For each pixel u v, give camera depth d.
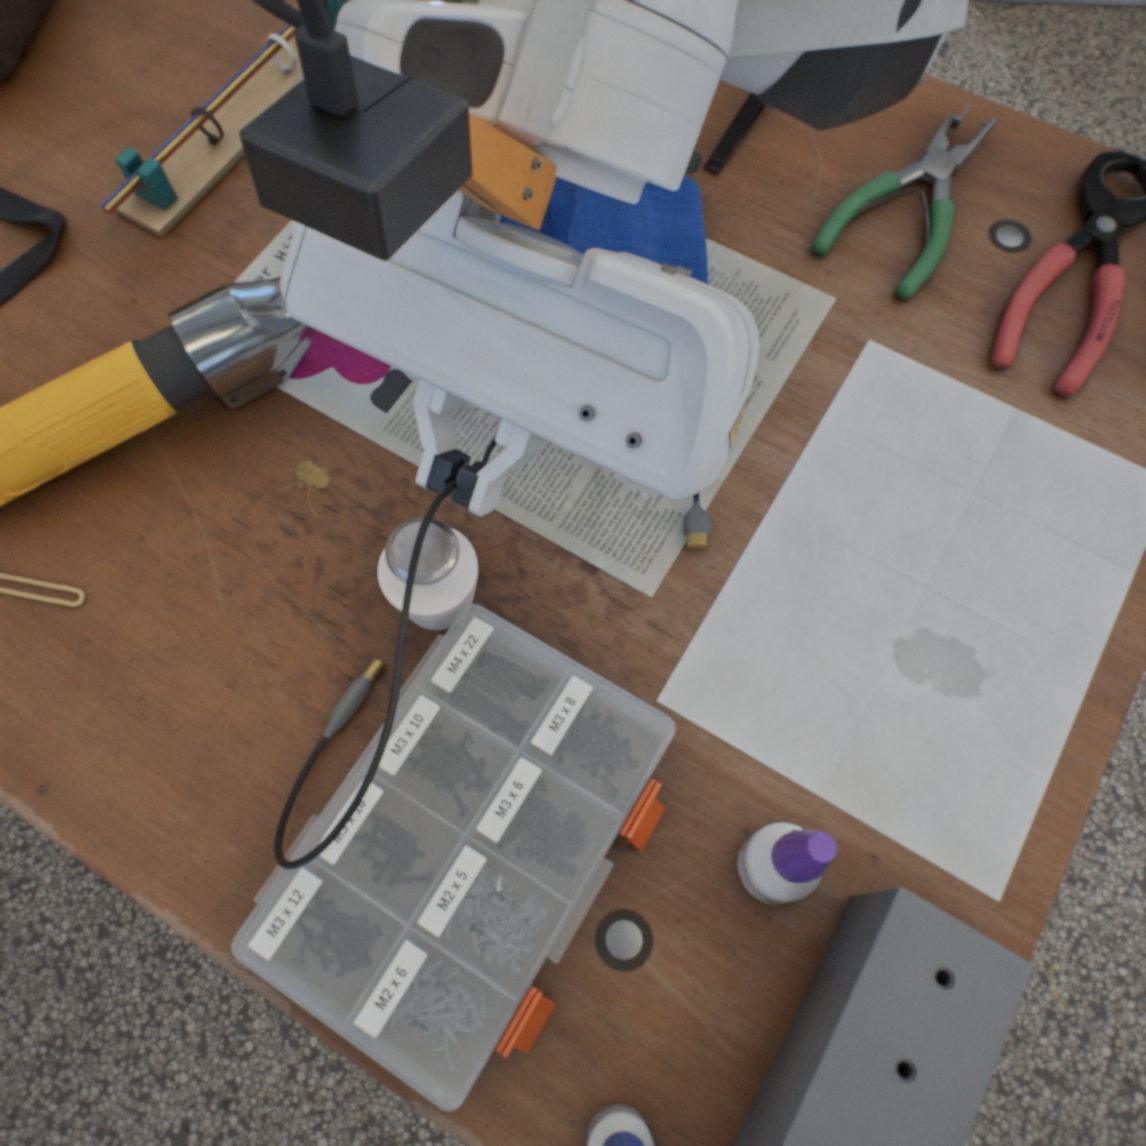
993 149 0.552
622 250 0.494
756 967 0.382
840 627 0.438
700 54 0.302
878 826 0.402
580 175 0.317
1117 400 0.484
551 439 0.358
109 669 0.433
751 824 0.404
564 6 0.280
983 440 0.476
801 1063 0.332
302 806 0.408
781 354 0.497
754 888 0.375
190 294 0.517
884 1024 0.318
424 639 0.438
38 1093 1.001
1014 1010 0.319
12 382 0.495
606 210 0.497
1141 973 1.035
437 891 0.360
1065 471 0.468
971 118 0.562
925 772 0.411
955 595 0.443
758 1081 0.366
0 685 0.431
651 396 0.337
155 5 0.607
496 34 0.283
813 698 0.425
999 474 0.468
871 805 0.406
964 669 0.429
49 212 0.535
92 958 1.052
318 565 0.453
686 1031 0.373
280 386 0.492
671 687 0.427
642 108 0.300
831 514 0.460
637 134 0.304
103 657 0.436
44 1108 0.995
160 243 0.531
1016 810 0.404
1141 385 0.488
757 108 0.554
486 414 0.484
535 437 0.375
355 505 0.465
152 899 0.394
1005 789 0.408
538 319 0.348
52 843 1.101
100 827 0.406
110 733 0.422
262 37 0.595
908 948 0.327
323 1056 1.012
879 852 0.399
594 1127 0.343
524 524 0.460
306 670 0.432
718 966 0.382
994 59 1.585
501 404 0.361
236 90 0.545
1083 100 1.546
